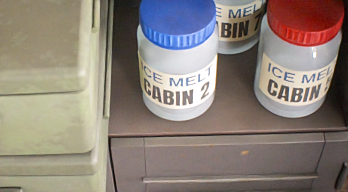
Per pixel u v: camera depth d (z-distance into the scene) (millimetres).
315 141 763
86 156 626
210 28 698
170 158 803
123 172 834
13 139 606
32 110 567
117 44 887
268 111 793
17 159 632
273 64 725
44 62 532
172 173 831
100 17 741
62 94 548
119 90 837
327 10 685
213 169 819
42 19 564
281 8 693
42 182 660
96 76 656
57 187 667
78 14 563
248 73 833
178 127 792
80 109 565
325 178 828
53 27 556
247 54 853
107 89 705
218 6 789
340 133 766
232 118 792
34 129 591
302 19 680
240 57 851
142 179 846
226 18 800
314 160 795
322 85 739
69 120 578
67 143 609
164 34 686
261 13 817
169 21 696
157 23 696
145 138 792
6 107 564
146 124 799
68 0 575
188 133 787
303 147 773
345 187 1498
